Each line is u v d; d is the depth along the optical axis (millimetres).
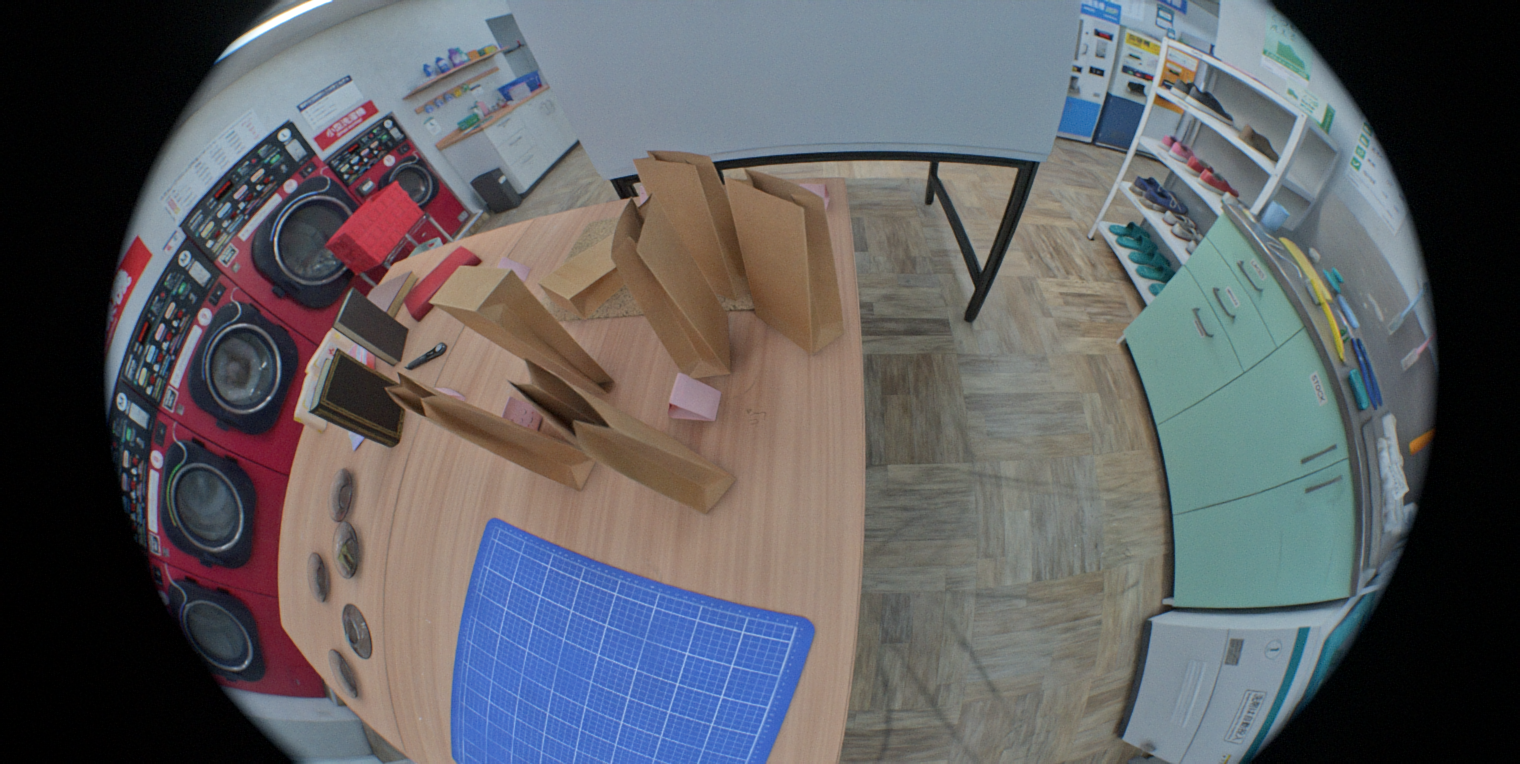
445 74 1530
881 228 1734
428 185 1963
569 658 326
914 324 1421
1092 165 1953
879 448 1195
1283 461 382
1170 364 900
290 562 399
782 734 260
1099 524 918
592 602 368
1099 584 810
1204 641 363
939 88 570
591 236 737
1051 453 1080
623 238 339
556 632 346
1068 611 792
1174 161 796
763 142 755
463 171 2245
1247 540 433
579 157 2917
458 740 219
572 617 357
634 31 472
